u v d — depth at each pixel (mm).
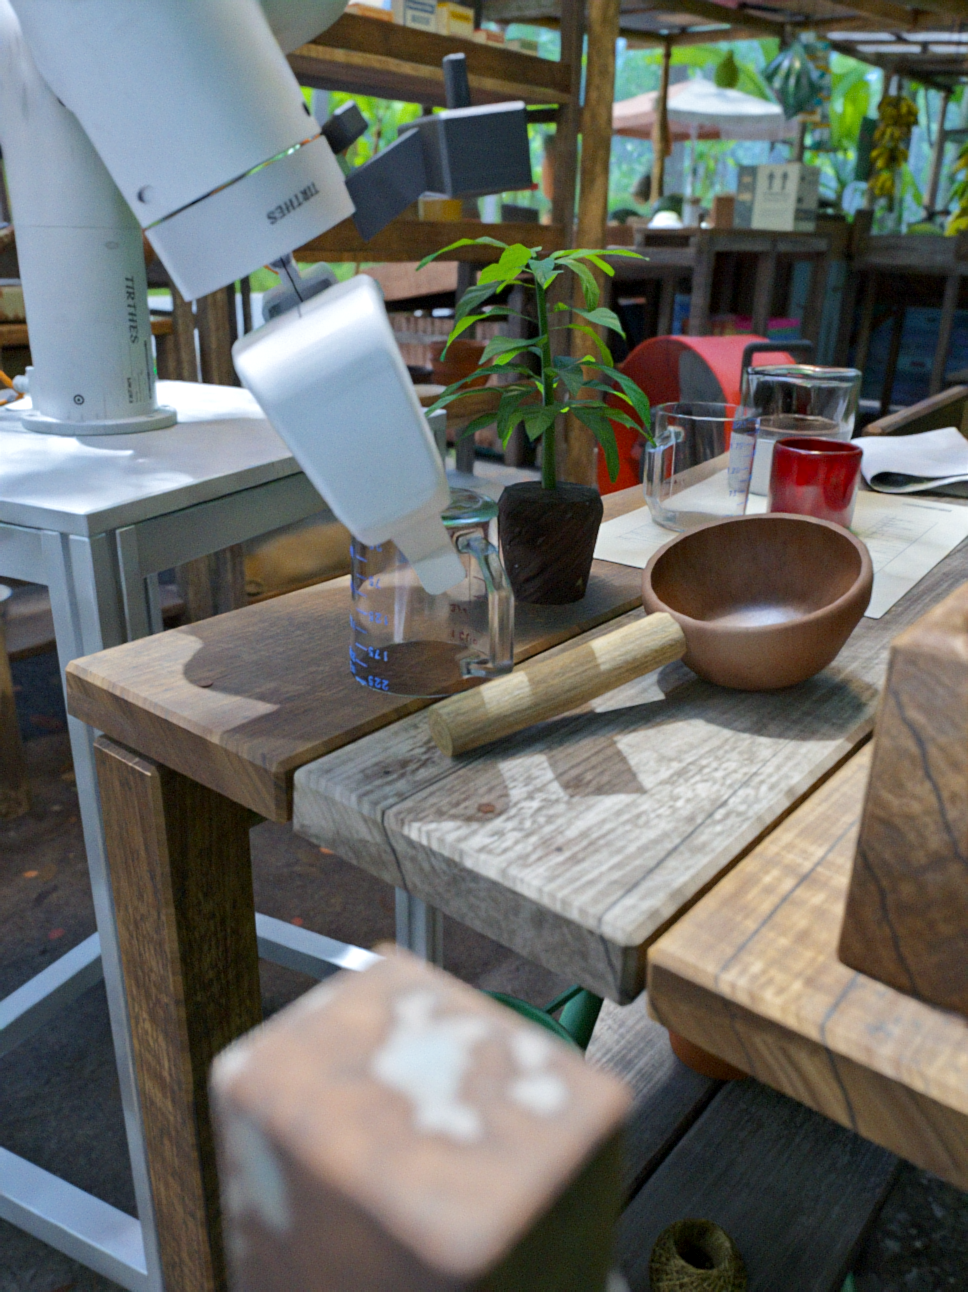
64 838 1745
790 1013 272
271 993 1405
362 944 1506
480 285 516
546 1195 104
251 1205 120
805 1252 711
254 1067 117
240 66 344
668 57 6308
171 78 336
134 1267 883
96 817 701
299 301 438
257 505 758
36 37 342
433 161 358
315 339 330
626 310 6630
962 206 5583
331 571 2480
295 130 360
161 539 675
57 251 788
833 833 354
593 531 553
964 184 5519
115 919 735
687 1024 294
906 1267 1047
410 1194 102
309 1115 111
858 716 441
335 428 333
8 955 1465
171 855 465
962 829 256
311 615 540
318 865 1689
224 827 486
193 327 1950
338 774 384
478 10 2802
